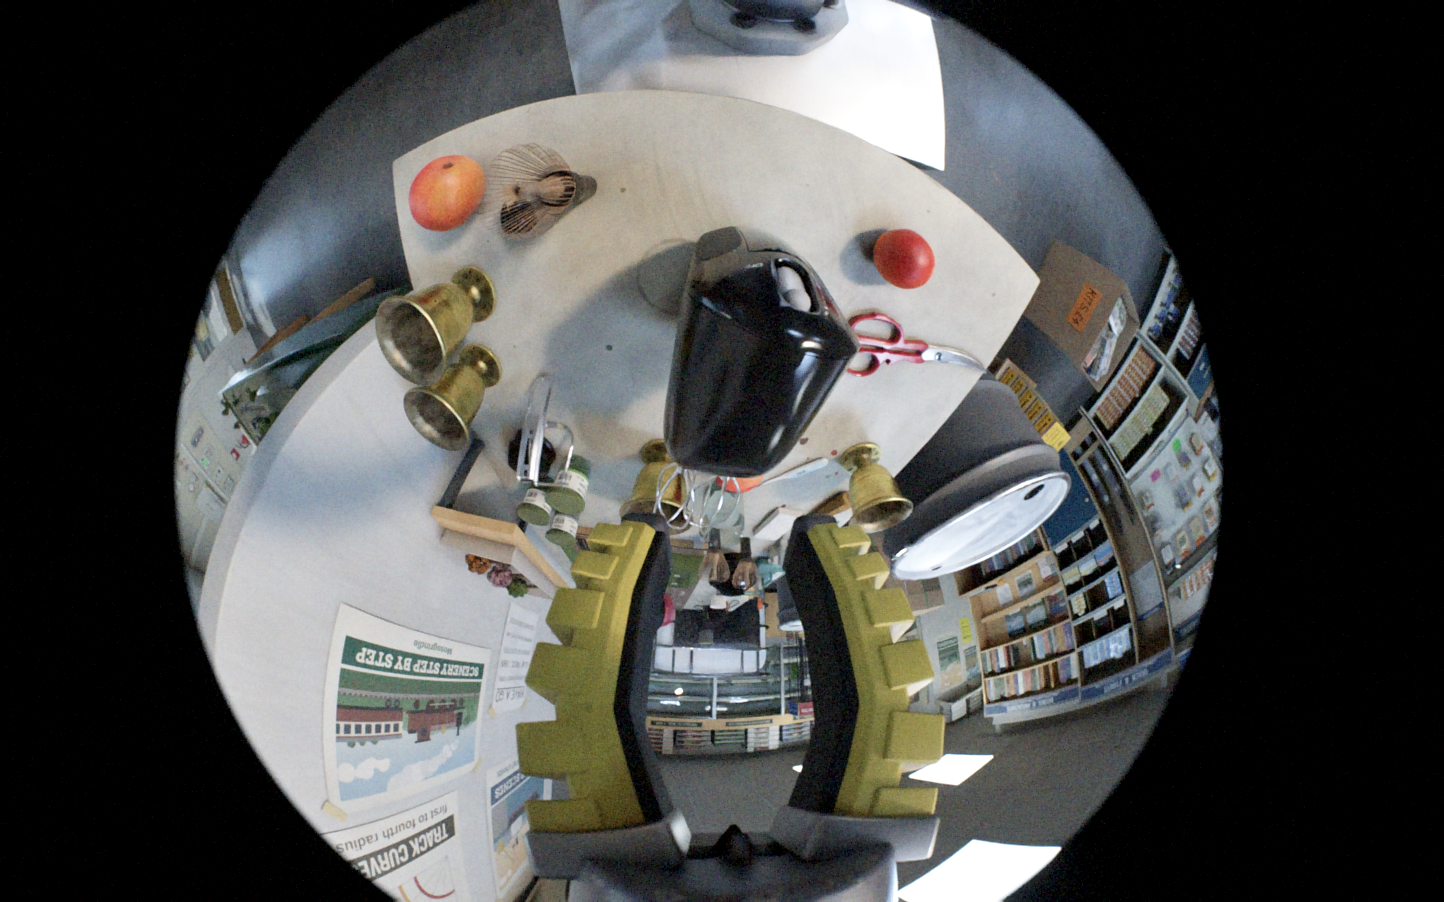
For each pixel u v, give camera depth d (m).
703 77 0.108
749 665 2.084
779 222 0.181
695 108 0.101
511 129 0.091
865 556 0.063
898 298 0.217
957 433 0.507
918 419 0.341
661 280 0.231
